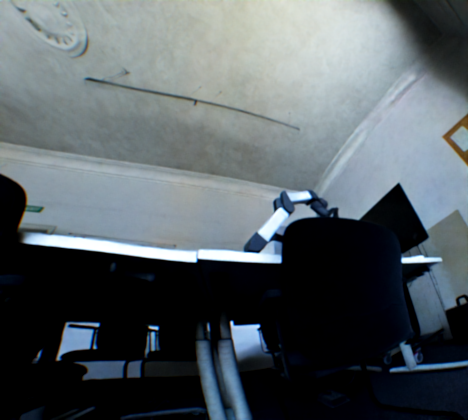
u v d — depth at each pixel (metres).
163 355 0.567
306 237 0.454
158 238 1.751
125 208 1.404
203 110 1.721
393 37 1.704
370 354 0.407
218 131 2.136
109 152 1.104
